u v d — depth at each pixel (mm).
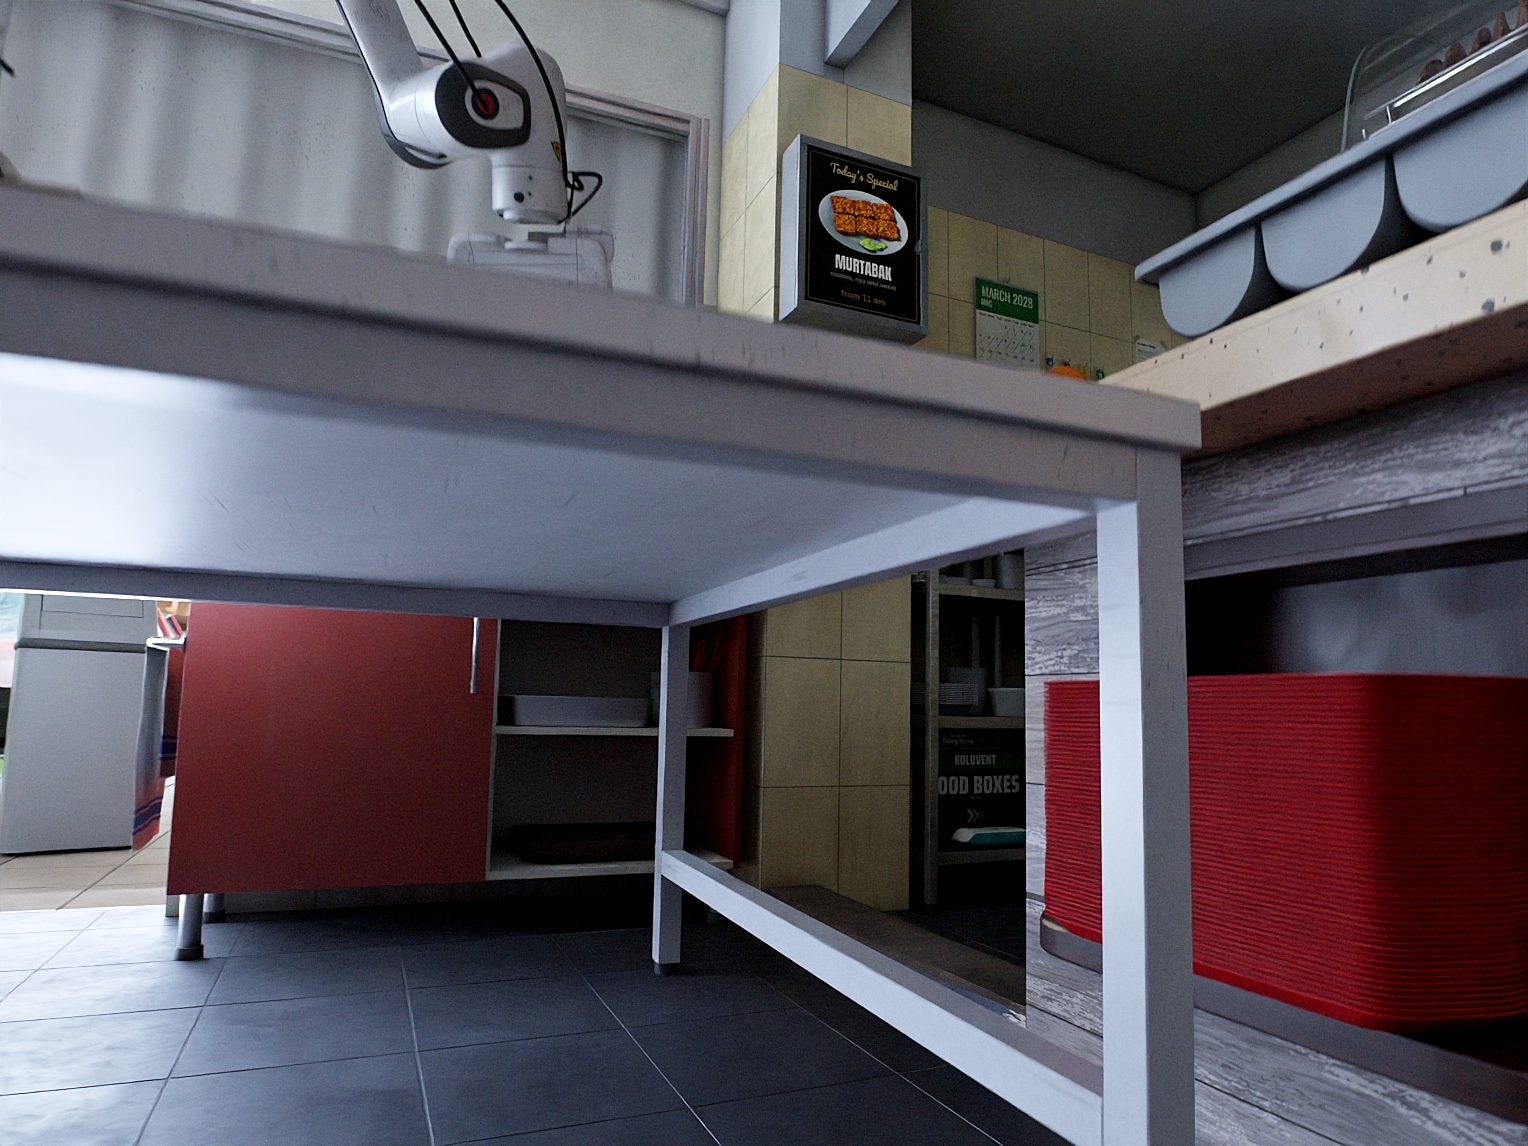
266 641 1721
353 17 985
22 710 2612
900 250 2302
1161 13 2588
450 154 1029
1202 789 761
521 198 1055
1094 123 3093
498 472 759
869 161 2284
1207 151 3227
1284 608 1085
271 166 1605
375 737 1784
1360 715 644
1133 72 2836
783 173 2283
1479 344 709
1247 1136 940
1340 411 876
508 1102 1105
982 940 1955
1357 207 758
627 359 503
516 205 1064
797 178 2202
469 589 1572
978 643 2849
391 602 1542
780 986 1603
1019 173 3147
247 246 428
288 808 1710
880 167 2302
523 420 479
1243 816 725
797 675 2183
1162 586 630
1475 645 891
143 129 1524
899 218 2311
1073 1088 650
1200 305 903
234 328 431
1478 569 893
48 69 1491
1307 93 2902
